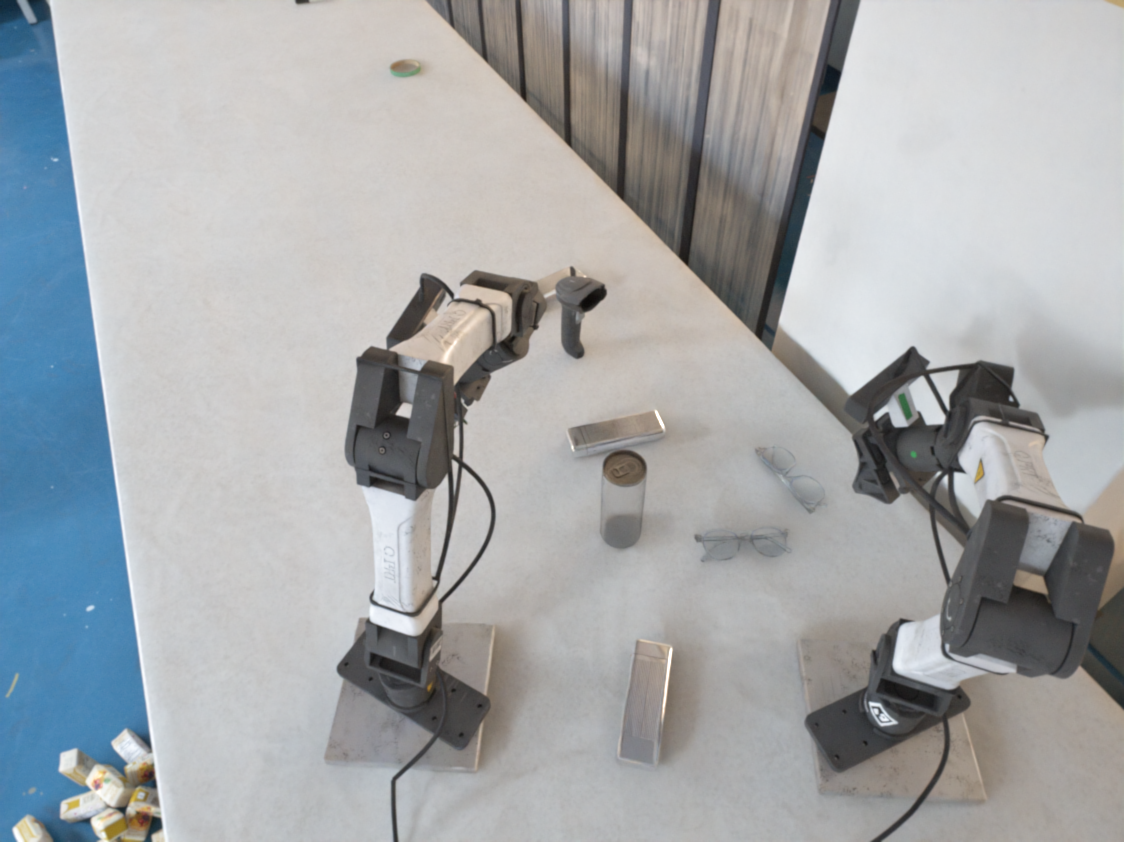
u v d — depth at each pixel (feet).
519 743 3.122
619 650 3.374
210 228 5.550
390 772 3.063
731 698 3.220
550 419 4.262
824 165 3.957
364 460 2.482
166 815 2.975
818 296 4.370
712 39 5.981
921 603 3.483
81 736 5.773
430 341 2.560
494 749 3.111
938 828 2.881
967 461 2.548
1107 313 2.875
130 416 4.356
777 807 2.941
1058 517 2.036
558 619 3.474
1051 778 2.988
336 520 3.857
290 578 3.651
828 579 3.575
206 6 8.233
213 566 3.699
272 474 4.063
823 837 2.870
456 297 2.869
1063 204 2.882
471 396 3.412
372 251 5.313
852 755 2.974
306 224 5.543
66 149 11.477
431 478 2.470
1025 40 2.795
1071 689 3.211
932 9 3.090
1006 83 2.918
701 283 4.999
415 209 5.633
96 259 5.329
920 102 3.296
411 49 7.409
